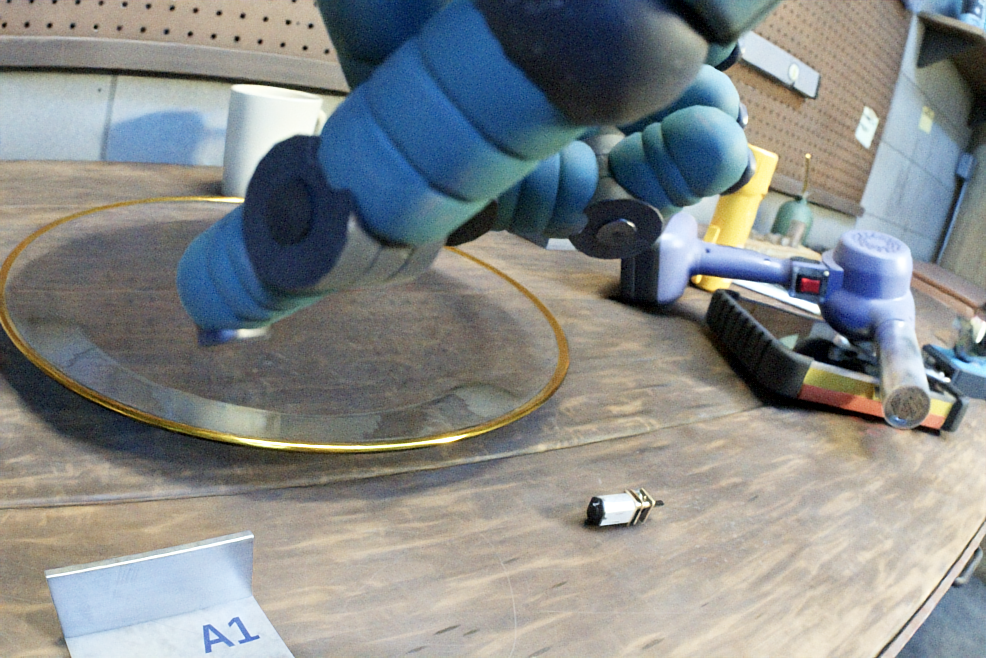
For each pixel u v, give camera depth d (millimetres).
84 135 553
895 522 303
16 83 482
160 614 150
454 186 59
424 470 266
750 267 505
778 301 719
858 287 457
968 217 1864
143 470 209
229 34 577
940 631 1475
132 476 204
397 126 56
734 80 995
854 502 316
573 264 614
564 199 91
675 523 266
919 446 416
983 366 621
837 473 344
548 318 392
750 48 942
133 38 523
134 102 568
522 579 214
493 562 219
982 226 1819
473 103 54
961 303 1275
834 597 234
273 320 82
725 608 219
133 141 588
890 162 1485
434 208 61
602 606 209
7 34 441
